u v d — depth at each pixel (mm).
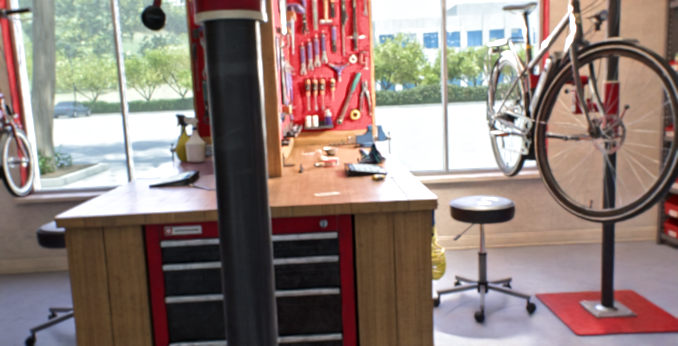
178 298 2029
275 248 2036
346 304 2063
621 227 4531
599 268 3914
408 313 2072
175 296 2040
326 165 2931
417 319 2076
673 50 4222
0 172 3349
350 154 3458
